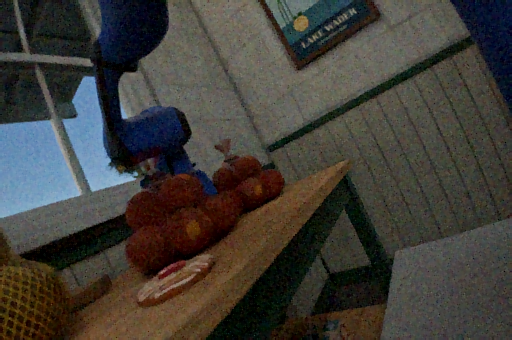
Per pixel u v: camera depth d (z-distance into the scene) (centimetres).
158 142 54.4
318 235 47.5
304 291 137.8
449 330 19.1
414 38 120.1
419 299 24.7
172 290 24.7
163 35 43.8
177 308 20.8
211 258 29.9
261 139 171.4
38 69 81.9
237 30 163.3
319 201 46.2
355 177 147.3
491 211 117.7
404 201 137.4
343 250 159.5
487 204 118.1
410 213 137.1
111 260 70.6
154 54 122.5
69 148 81.5
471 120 115.0
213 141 131.1
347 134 144.5
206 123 132.7
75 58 94.5
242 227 46.7
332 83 143.6
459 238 30.8
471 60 109.6
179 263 28.9
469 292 21.7
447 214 128.2
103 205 78.3
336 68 140.9
